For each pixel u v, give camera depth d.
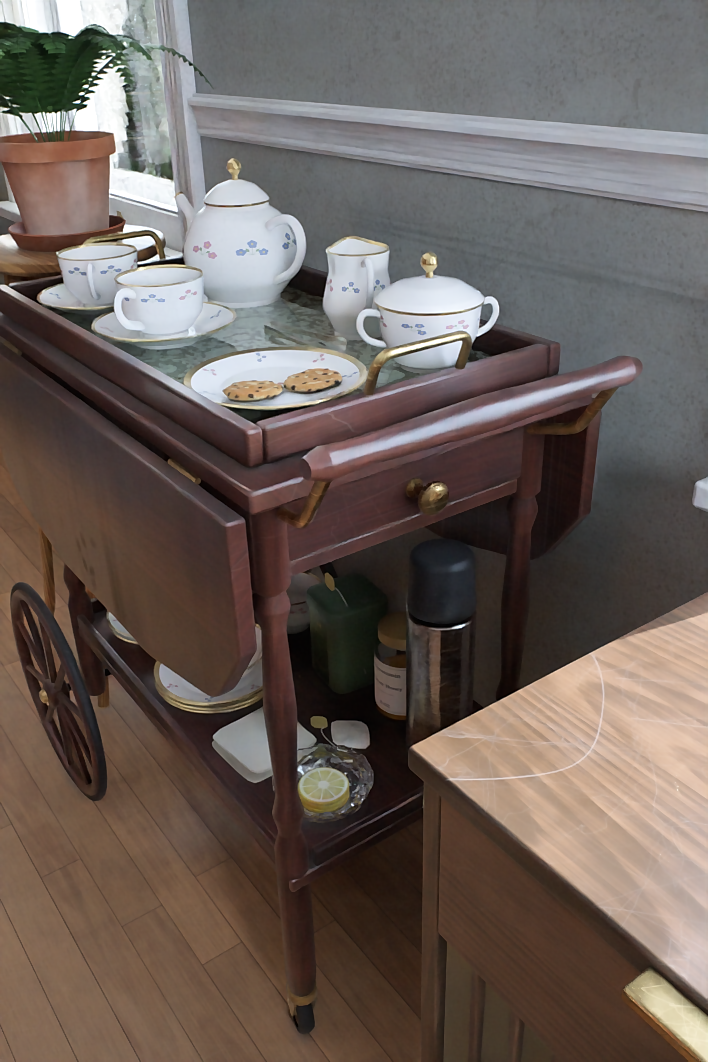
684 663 0.692
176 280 1.027
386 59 1.175
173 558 0.813
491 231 1.115
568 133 0.957
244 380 0.873
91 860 1.327
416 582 0.982
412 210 1.219
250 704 1.170
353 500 0.810
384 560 1.531
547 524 0.996
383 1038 1.084
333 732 1.121
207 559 0.749
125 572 0.938
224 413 0.748
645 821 0.558
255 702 1.174
